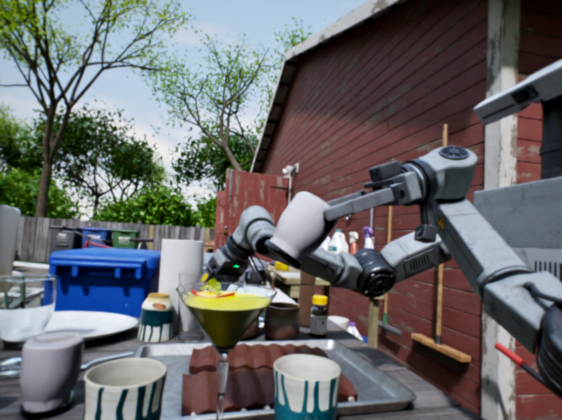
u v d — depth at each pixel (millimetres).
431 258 763
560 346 312
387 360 725
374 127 3259
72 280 1556
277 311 803
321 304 869
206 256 1746
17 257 8706
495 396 1740
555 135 586
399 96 2848
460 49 2186
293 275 1821
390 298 2764
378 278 743
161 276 861
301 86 5944
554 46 1954
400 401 490
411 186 466
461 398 1976
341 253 767
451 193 517
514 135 1837
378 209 3057
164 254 859
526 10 1921
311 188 4990
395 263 751
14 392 496
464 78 2132
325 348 766
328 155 4408
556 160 582
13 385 526
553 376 337
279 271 2089
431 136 2405
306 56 5766
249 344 722
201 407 440
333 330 959
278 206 6131
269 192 6057
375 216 3101
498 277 398
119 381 381
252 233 656
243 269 762
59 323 824
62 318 846
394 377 632
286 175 5931
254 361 606
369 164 3285
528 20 1921
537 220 558
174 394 508
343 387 521
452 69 2244
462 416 501
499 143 1824
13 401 472
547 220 541
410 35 2753
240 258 717
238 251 707
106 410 316
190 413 433
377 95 3224
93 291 1570
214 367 589
